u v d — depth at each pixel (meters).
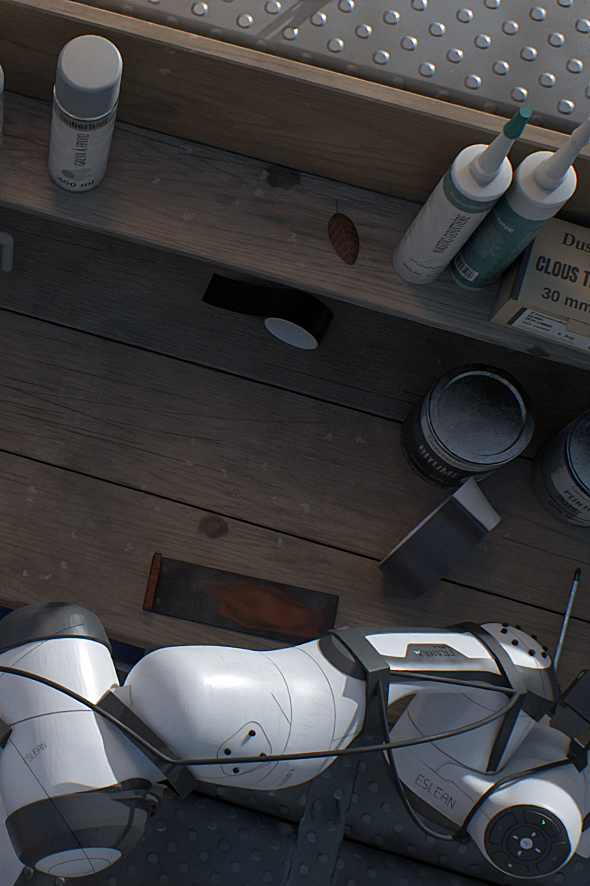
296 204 1.554
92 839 1.207
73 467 1.736
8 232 1.812
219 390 1.761
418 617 1.692
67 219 1.552
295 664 1.303
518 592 1.700
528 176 1.331
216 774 1.253
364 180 1.546
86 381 1.763
